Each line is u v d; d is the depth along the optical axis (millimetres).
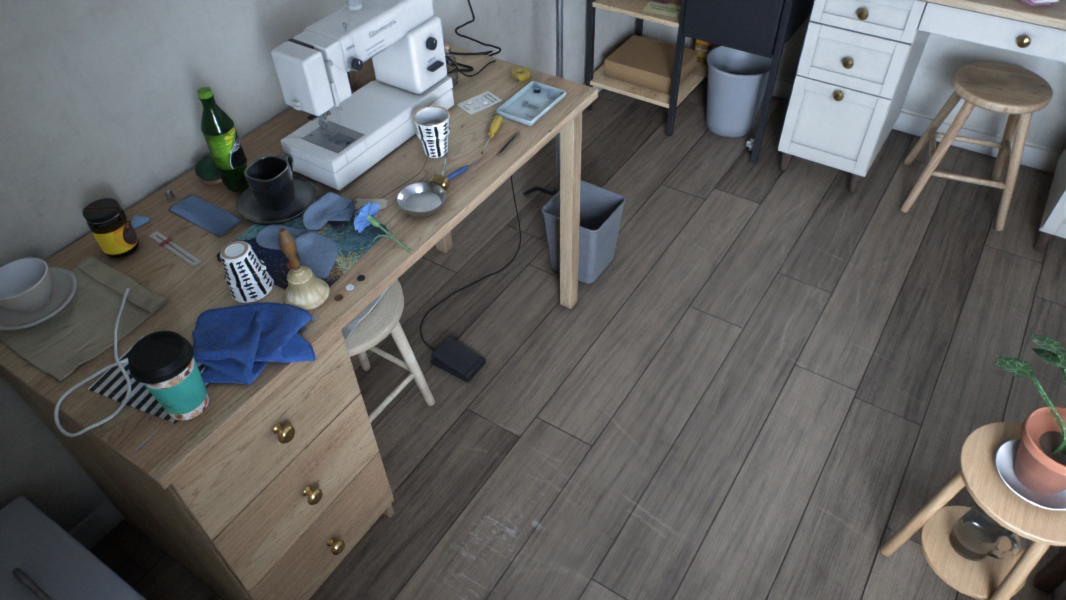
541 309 2352
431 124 1570
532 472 1940
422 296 2406
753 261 2485
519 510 1865
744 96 2844
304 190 1558
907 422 2022
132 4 1415
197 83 1595
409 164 1634
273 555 1449
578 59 3019
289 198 1512
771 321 2293
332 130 1574
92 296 1363
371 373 2186
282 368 1234
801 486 1894
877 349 2205
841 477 1909
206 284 1380
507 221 2662
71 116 1397
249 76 1701
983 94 2345
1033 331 2240
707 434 2010
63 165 1420
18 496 1529
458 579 1744
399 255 1424
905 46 2288
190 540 1407
